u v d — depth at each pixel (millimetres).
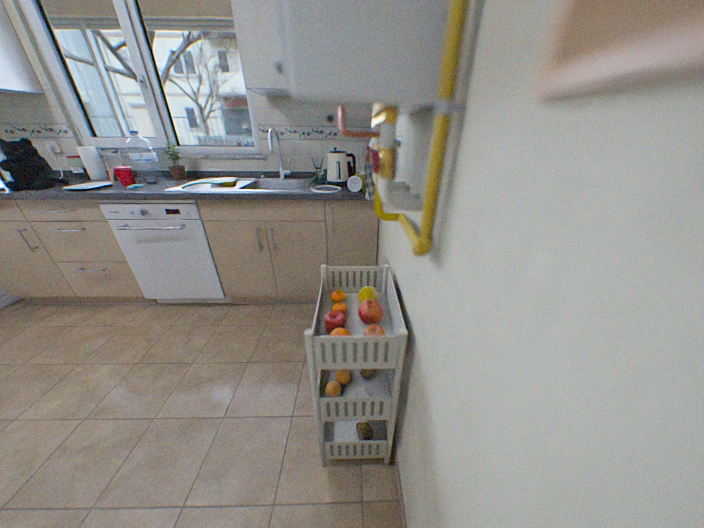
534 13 235
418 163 664
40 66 1625
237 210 1568
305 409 1235
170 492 934
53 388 1302
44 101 1718
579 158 190
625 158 157
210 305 1967
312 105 498
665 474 136
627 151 156
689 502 125
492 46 307
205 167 1969
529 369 245
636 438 151
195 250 1676
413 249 535
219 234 1640
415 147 695
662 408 138
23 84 1577
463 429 394
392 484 972
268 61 1409
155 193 1462
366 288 962
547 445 222
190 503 908
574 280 195
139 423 1156
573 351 196
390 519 881
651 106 142
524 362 253
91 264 1712
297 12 380
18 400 1237
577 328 192
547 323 223
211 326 1753
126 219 1560
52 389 1296
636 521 150
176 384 1343
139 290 1827
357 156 1970
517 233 264
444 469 476
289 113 1813
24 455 1025
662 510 137
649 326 144
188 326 1749
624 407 158
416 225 688
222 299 1977
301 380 1381
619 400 161
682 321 129
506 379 283
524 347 253
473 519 359
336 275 1051
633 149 152
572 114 195
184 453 1052
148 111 1781
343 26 390
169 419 1177
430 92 436
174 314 1861
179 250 1672
